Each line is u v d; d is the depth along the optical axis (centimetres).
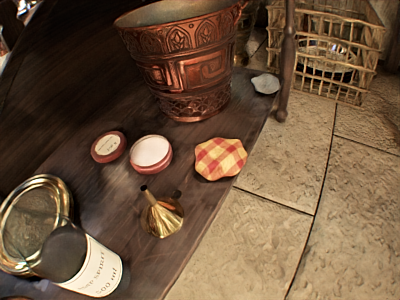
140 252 29.7
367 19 65.1
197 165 36.3
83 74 62.5
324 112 65.5
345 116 62.7
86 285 18.6
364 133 56.6
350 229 39.7
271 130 63.9
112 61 70.6
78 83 62.0
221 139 37.5
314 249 39.0
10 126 46.5
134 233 31.9
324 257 37.3
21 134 49.9
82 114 66.7
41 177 40.3
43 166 45.7
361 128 58.1
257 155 58.6
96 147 45.4
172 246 29.8
